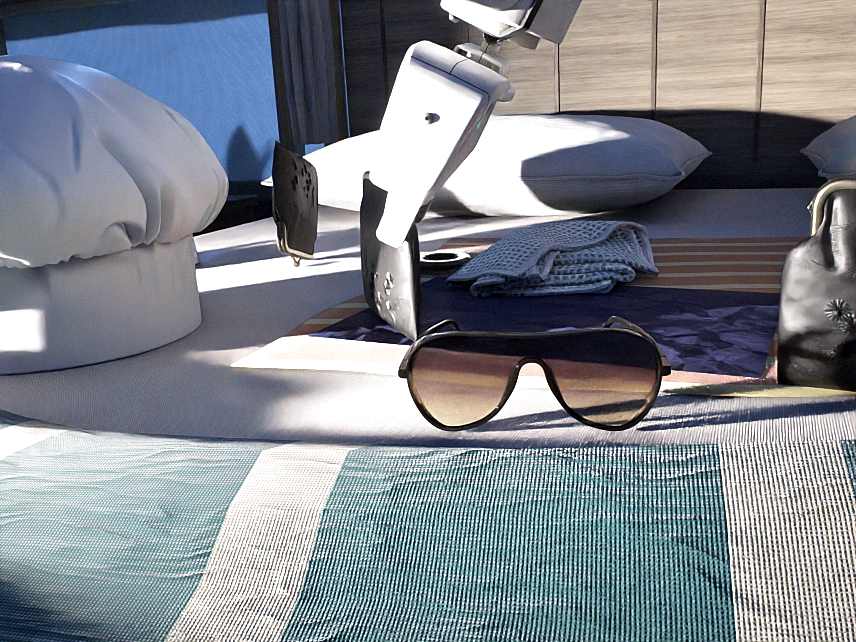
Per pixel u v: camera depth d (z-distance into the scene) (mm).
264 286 764
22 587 265
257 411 439
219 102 1838
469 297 663
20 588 264
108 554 272
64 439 356
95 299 534
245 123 1830
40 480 314
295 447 306
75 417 445
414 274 523
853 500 225
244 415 434
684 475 242
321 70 1512
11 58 541
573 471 254
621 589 225
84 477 309
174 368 525
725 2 1317
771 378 439
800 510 226
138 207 510
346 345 545
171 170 538
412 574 243
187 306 602
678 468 245
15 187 463
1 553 281
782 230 922
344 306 656
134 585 259
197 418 434
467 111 415
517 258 671
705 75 1355
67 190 478
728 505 232
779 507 228
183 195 537
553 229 755
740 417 396
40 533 285
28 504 300
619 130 1069
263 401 455
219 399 462
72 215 482
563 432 389
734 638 211
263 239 1057
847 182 388
